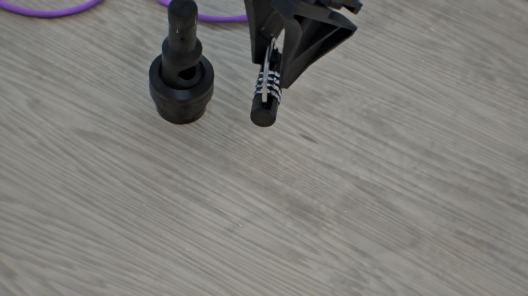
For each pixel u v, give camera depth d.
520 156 1.098
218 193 1.048
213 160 1.068
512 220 1.056
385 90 1.132
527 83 1.150
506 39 1.182
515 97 1.139
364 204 1.053
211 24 1.163
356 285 1.004
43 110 1.086
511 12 1.204
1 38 1.132
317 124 1.102
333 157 1.081
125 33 1.148
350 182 1.066
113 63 1.125
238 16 1.162
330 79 1.135
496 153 1.098
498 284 1.016
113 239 1.012
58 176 1.045
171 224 1.025
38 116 1.082
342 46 1.160
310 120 1.104
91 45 1.136
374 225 1.041
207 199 1.043
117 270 0.995
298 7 0.807
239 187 1.053
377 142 1.095
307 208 1.046
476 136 1.108
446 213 1.054
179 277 0.995
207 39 1.152
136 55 1.133
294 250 1.020
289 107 1.111
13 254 0.996
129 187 1.044
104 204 1.032
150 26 1.156
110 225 1.020
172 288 0.989
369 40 1.167
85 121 1.083
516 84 1.149
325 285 1.002
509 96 1.139
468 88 1.141
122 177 1.050
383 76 1.142
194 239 1.018
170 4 0.982
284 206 1.045
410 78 1.143
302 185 1.060
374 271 1.014
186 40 1.002
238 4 1.182
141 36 1.147
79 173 1.049
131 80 1.115
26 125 1.075
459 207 1.059
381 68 1.148
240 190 1.052
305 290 0.998
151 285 0.989
